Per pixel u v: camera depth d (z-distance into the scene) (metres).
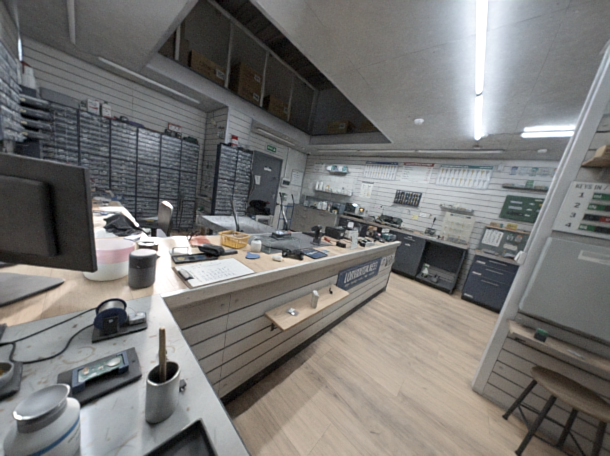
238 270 0.975
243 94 3.624
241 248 1.316
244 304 1.011
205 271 0.902
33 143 2.113
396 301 2.793
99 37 2.045
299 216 5.695
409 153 4.011
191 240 1.238
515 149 2.848
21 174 0.492
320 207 5.585
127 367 0.370
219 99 3.158
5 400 0.306
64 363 0.374
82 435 0.284
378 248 2.220
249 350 1.131
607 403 1.051
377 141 3.770
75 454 0.265
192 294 0.756
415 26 1.269
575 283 1.148
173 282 0.777
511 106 1.891
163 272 0.836
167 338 0.471
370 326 2.102
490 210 3.441
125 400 0.335
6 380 0.316
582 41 1.164
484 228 3.471
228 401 1.122
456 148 3.247
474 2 1.068
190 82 2.829
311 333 1.640
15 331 0.418
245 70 3.590
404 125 2.755
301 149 5.566
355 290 2.131
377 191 4.744
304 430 1.071
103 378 0.352
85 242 0.550
